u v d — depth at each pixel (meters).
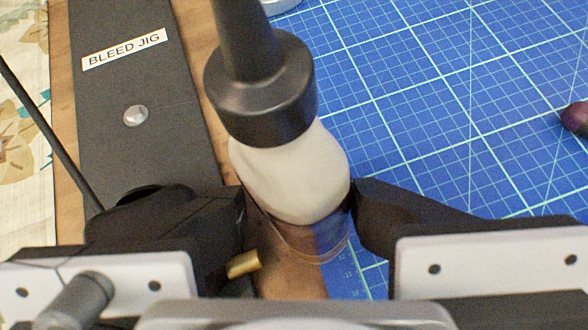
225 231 0.126
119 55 0.277
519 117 0.219
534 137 0.212
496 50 0.243
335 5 0.279
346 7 0.276
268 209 0.122
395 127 0.225
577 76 0.227
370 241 0.129
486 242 0.072
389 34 0.259
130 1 0.305
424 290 0.075
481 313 0.071
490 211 0.196
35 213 0.229
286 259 0.200
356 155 0.220
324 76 0.249
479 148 0.213
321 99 0.241
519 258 0.073
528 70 0.233
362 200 0.127
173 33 0.281
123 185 0.226
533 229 0.075
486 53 0.242
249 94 0.078
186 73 0.261
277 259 0.201
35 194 0.236
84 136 0.247
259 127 0.082
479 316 0.070
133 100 0.256
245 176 0.118
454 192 0.203
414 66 0.244
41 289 0.074
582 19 0.246
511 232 0.075
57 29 0.310
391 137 0.223
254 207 0.216
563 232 0.073
